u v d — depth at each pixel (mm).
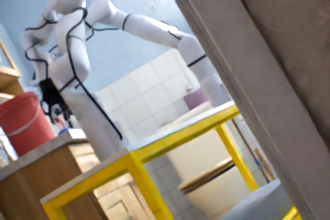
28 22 4027
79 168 2123
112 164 1576
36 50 2351
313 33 954
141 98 3913
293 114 938
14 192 2148
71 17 1967
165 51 3911
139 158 1569
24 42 2357
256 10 966
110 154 1741
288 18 959
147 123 3903
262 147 985
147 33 2600
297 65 955
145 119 3906
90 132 1755
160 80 3903
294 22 958
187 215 3854
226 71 969
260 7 965
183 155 3681
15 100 2202
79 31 1919
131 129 3914
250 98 947
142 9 3938
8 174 2144
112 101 3935
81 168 2131
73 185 1639
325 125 947
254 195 2408
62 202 1666
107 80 3950
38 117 2225
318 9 954
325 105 948
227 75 997
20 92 3201
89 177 1615
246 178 2726
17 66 3846
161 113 3895
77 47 1819
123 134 1783
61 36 1905
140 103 3913
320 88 950
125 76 3931
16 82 3206
